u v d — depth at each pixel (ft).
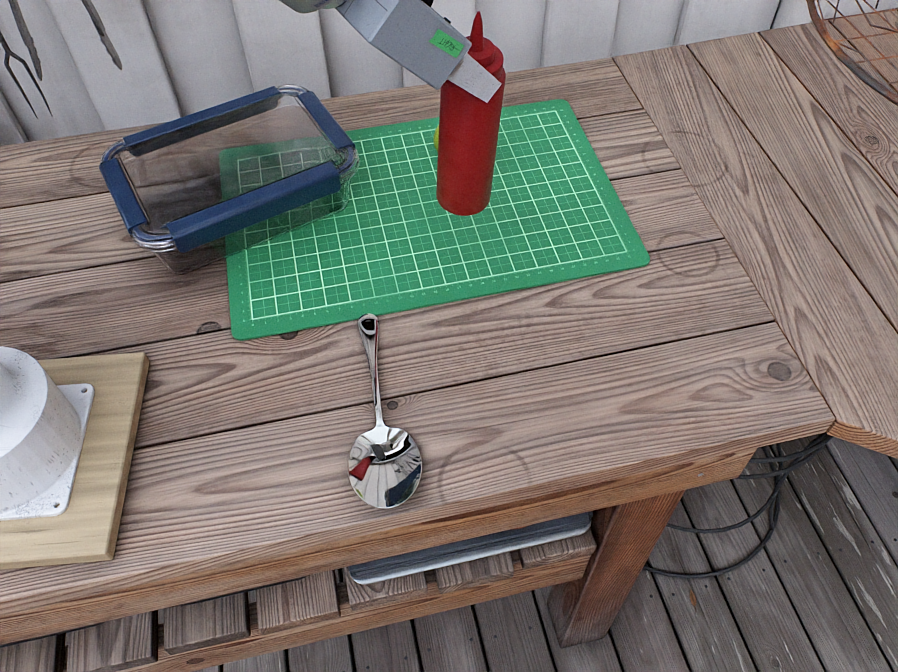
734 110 3.234
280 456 2.246
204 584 2.439
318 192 2.615
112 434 2.229
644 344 2.485
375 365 2.404
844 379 2.398
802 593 4.916
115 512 2.093
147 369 2.423
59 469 2.108
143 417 2.330
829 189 2.925
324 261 2.699
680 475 2.642
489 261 2.695
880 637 4.748
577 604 4.025
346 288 2.623
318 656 4.704
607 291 2.622
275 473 2.213
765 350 2.467
